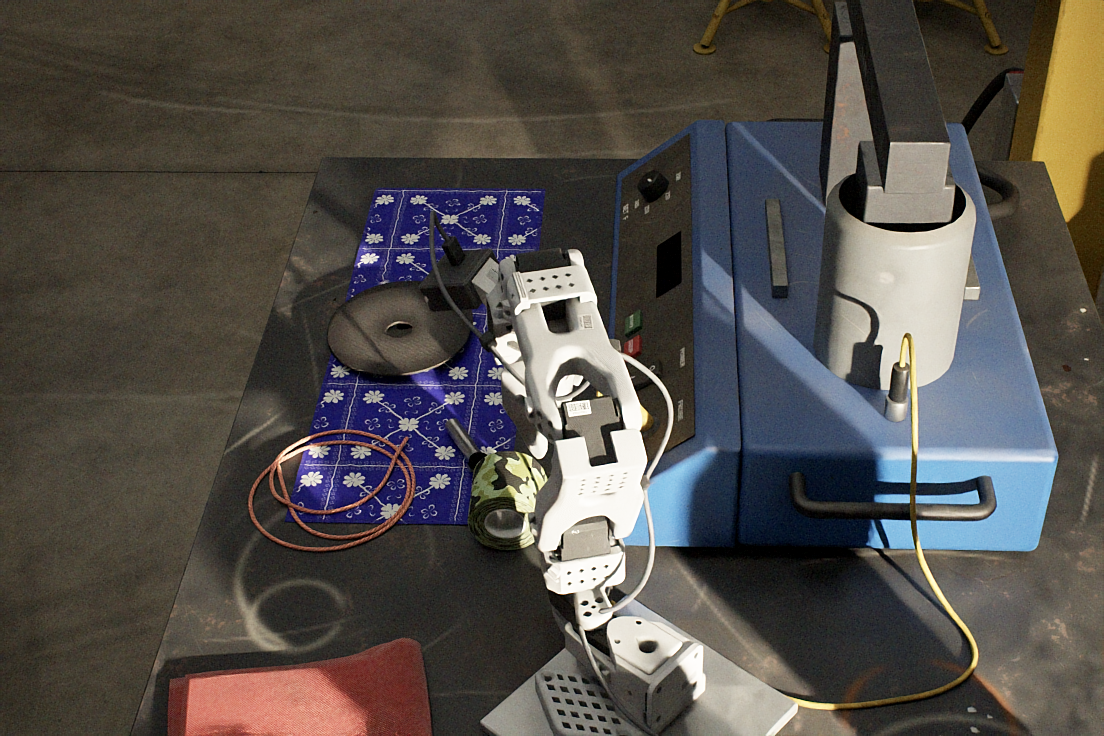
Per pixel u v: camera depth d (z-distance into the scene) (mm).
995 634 1094
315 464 1251
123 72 3651
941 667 1072
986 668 1070
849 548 1163
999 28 3697
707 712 1035
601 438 898
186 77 3622
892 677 1066
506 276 996
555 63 3623
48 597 2349
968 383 1137
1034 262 1441
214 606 1136
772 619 1111
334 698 1057
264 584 1151
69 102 3546
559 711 1020
